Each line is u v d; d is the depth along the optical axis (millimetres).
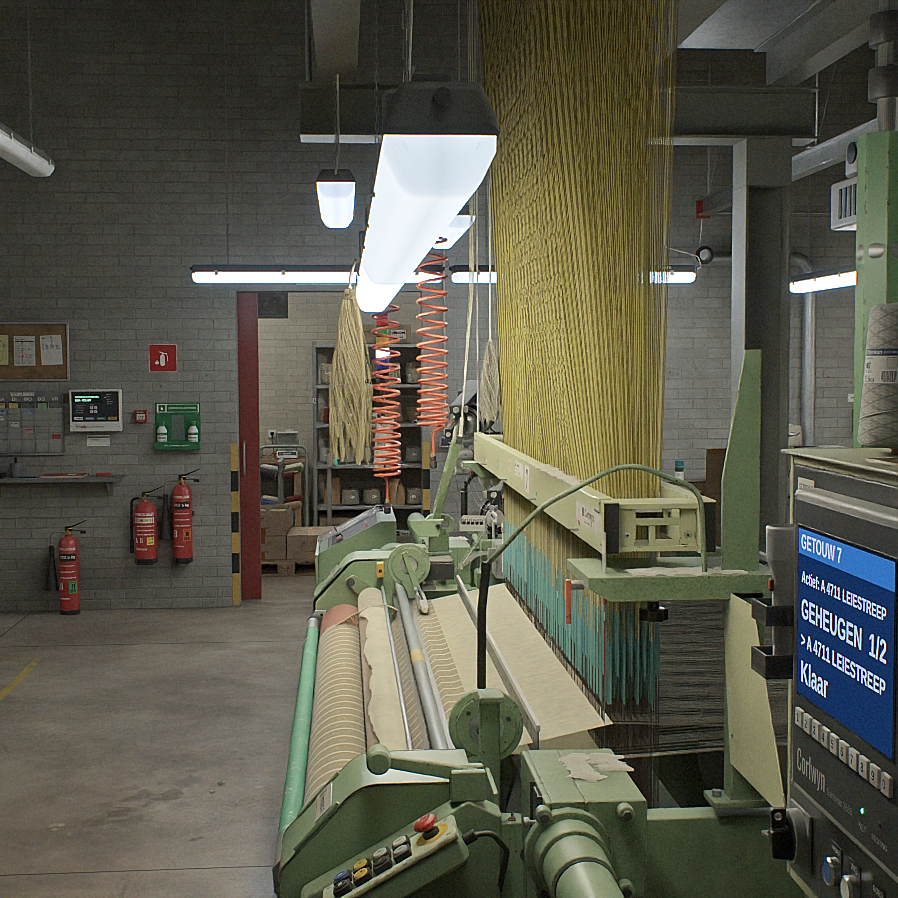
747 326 5937
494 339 9922
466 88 1587
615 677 2905
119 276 9688
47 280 9651
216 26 9631
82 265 9663
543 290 3400
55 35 9551
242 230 9734
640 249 2897
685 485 2458
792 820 1489
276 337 14256
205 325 9756
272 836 5104
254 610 9768
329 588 4970
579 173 3075
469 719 2644
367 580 4979
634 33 2868
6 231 9609
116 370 9728
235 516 9855
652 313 2867
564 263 3059
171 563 9844
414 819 2324
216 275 8487
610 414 3094
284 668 7908
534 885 2331
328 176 5382
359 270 3968
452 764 2291
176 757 6134
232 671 7838
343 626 4527
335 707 3474
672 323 10016
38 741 6408
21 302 9647
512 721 2651
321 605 4972
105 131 9618
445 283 9869
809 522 1377
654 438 2802
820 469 1443
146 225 9680
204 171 9688
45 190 9612
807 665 1385
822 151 7129
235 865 4812
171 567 9846
